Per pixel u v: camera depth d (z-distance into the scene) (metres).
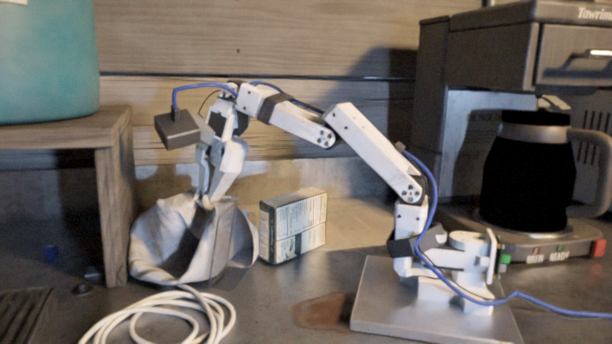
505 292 0.550
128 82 0.767
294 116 0.508
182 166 0.816
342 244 0.685
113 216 0.516
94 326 0.443
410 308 0.482
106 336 0.437
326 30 0.857
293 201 0.607
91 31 0.563
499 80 0.602
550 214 0.646
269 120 0.521
